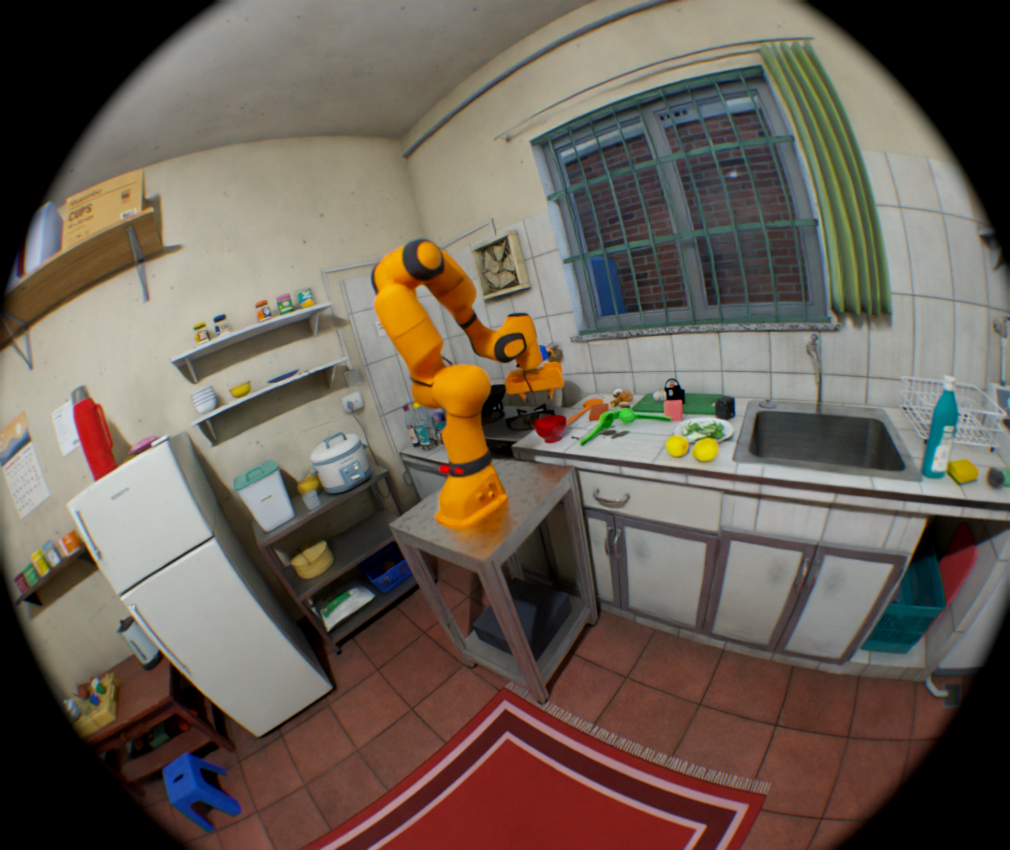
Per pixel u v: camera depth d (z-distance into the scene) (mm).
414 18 601
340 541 1615
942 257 334
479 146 1359
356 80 912
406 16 576
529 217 1400
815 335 798
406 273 692
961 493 274
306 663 1035
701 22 437
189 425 1099
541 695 961
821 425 831
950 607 321
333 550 1543
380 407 1842
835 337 785
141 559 604
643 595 1123
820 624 645
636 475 924
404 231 1809
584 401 1526
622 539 1077
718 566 852
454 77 1119
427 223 1845
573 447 1096
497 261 1569
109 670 548
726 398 974
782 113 543
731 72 541
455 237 1755
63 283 396
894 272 521
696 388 1254
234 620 841
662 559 1000
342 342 1634
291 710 949
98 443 576
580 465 1053
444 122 1393
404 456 1922
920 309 489
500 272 1588
